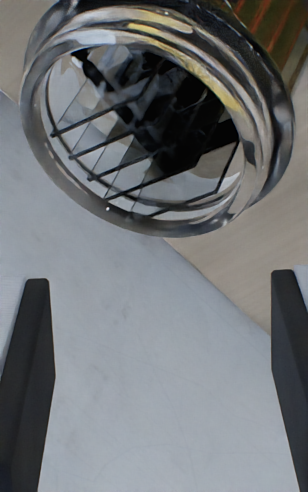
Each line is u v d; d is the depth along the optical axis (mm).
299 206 366
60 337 371
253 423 407
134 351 387
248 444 402
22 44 363
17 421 78
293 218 370
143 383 384
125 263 400
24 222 380
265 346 425
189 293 412
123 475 366
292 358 87
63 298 378
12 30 360
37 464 88
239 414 405
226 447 396
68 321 375
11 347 89
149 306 399
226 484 390
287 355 91
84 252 390
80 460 358
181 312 407
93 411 368
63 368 367
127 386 380
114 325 386
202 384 400
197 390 398
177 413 388
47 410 97
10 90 377
